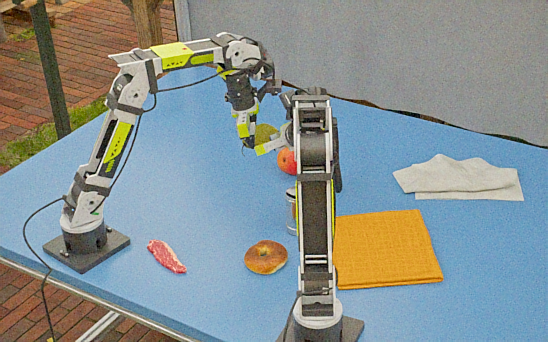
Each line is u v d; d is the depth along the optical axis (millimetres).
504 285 1799
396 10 2313
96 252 1937
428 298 1774
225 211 2075
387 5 2319
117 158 1877
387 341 1674
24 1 3394
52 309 3149
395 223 1980
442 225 1985
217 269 1887
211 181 2192
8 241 2017
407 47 2355
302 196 1590
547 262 1856
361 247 1907
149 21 3348
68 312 3130
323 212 1608
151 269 1899
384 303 1767
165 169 2253
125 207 2111
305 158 1528
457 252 1898
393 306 1758
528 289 1785
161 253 1928
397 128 2377
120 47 5122
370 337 1685
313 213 1610
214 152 2315
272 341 1688
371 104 2701
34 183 2226
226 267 1891
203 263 1908
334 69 2516
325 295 1620
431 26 2291
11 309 3162
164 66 1832
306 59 2548
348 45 2450
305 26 2496
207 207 2093
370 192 2115
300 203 1572
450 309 1743
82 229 1898
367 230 1958
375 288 1808
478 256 1883
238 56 1915
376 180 2159
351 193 2115
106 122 1890
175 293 1826
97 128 2460
